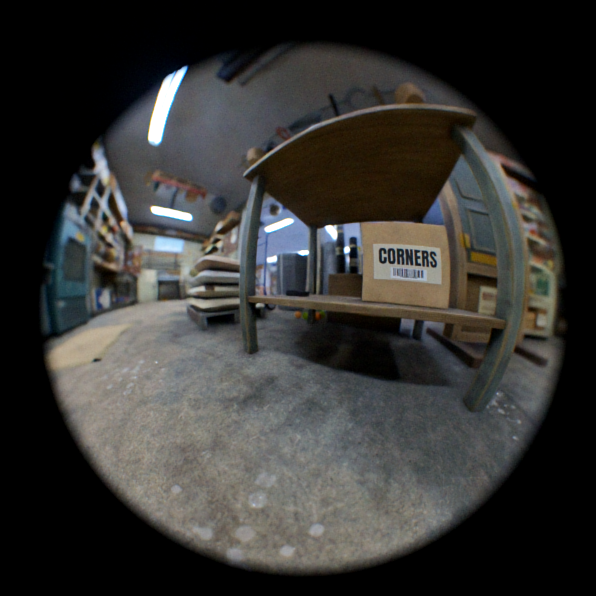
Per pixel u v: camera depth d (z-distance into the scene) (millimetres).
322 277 1607
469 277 302
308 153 254
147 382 150
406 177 253
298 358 452
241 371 337
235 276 871
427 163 142
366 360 421
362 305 230
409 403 186
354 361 422
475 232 213
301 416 201
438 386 198
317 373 360
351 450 118
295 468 94
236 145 808
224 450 100
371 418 178
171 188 886
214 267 731
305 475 83
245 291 414
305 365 406
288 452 121
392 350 478
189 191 1166
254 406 214
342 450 121
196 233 3390
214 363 348
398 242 256
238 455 99
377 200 465
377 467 77
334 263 1393
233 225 2559
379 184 351
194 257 3638
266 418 188
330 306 267
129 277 1243
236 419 170
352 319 920
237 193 2004
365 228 296
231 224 2490
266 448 123
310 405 232
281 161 289
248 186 1854
